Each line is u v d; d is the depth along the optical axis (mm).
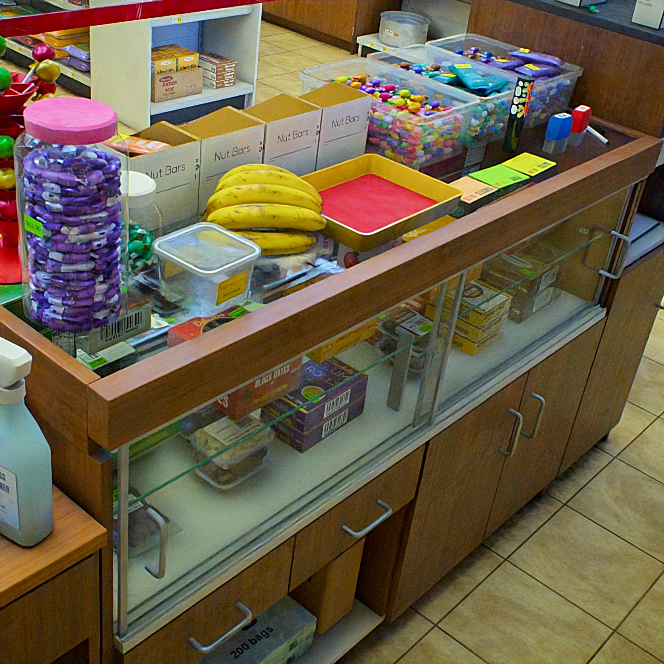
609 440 2886
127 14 1397
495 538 2463
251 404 1465
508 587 2323
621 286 2288
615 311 2337
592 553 2460
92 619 1219
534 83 2039
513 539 2468
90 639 1267
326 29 6124
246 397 1447
